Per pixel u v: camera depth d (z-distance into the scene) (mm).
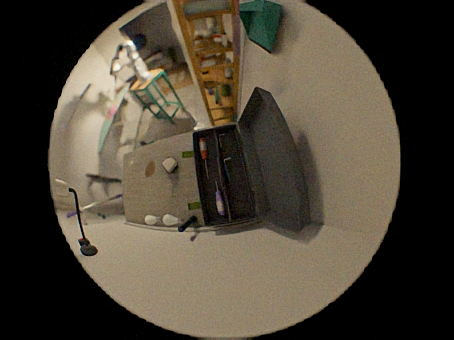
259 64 366
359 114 64
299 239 184
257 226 371
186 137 562
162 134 1610
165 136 1593
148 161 546
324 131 178
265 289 73
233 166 440
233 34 315
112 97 876
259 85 462
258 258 172
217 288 94
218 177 433
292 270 95
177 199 483
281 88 299
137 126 1667
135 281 57
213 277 127
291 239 201
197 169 410
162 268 138
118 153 1151
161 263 158
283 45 164
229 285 101
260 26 149
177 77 2044
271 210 342
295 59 163
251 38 245
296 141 312
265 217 320
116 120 1079
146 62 1550
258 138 388
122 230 313
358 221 64
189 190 491
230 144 465
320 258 82
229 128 456
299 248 150
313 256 100
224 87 1017
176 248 255
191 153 469
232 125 449
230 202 406
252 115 387
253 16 125
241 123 436
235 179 427
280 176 290
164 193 494
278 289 63
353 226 74
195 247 268
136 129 1644
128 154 575
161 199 487
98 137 725
